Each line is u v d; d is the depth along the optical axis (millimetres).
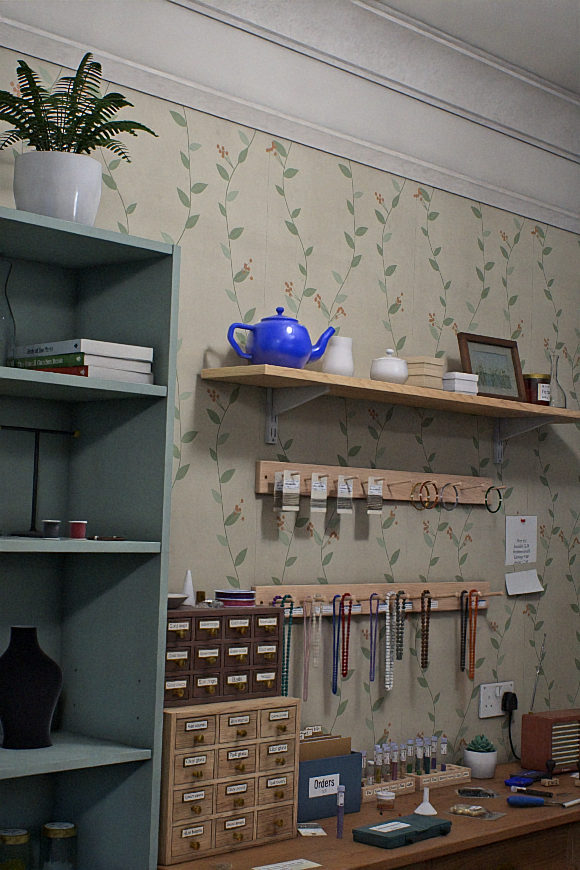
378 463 3211
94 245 2296
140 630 2344
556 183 3800
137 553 2364
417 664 3305
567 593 3801
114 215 2642
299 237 3025
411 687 3286
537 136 3700
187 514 2766
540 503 3711
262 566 2921
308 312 3042
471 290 3496
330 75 3112
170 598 2534
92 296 2503
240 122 2889
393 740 3233
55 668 2337
